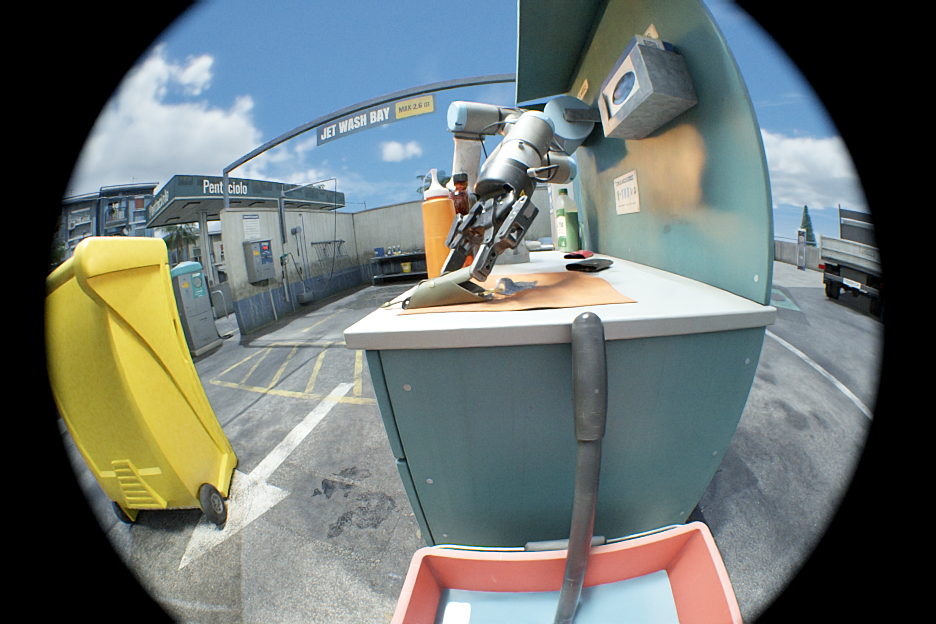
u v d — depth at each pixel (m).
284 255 4.769
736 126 0.173
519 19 0.387
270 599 0.460
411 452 0.325
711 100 0.196
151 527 0.469
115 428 0.421
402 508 0.988
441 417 0.301
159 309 0.748
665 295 0.289
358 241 7.966
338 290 7.093
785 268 6.545
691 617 0.102
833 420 0.541
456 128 0.532
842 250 1.654
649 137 0.406
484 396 0.285
